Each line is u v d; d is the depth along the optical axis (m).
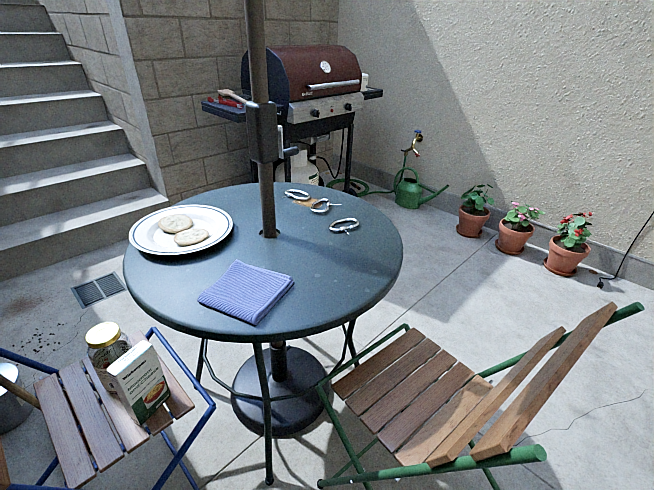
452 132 2.427
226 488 1.075
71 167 2.298
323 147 3.209
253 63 0.728
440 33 2.241
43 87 2.505
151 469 1.114
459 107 2.329
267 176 0.867
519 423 0.447
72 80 2.604
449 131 2.439
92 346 0.751
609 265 2.053
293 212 1.085
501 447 0.424
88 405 0.807
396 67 2.543
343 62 2.074
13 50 2.518
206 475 1.104
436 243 2.306
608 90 1.770
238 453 1.162
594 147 1.897
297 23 2.500
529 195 2.223
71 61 2.682
